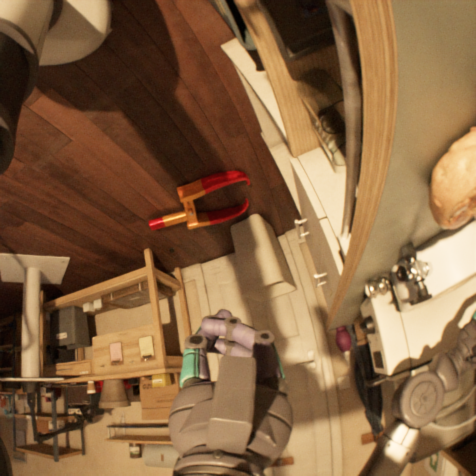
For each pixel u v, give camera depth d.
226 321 0.159
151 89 0.946
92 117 1.054
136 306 2.738
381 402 1.119
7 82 0.244
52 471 2.745
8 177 1.327
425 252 0.174
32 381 1.866
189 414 0.109
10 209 1.566
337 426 1.344
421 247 0.180
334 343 1.559
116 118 1.066
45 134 1.113
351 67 0.101
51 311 2.769
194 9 0.655
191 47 0.783
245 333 0.147
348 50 0.092
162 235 1.956
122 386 2.055
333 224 0.453
